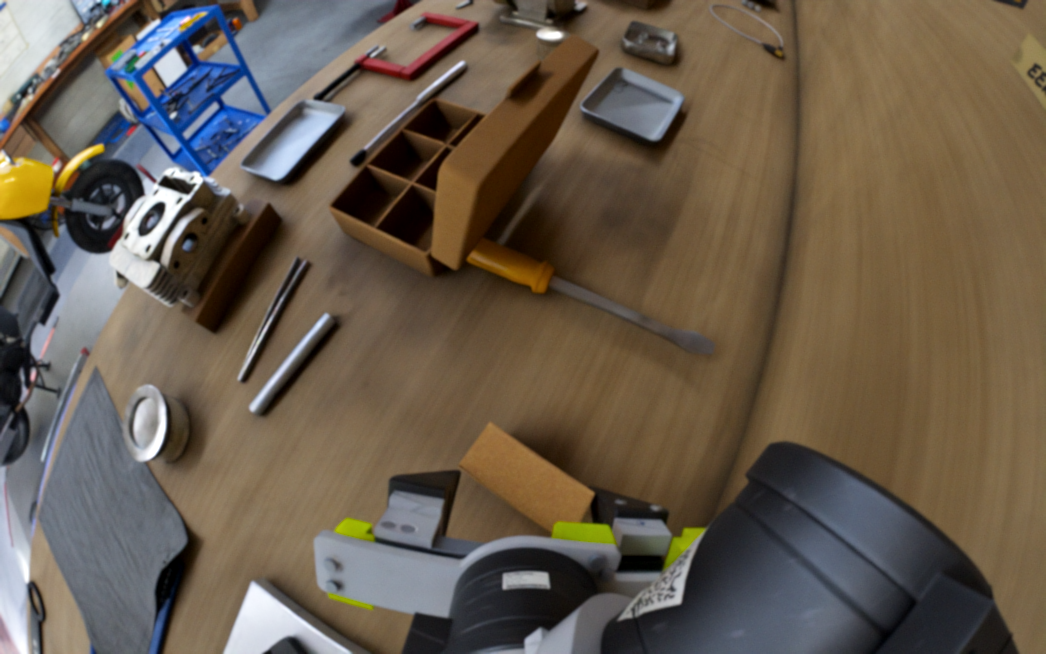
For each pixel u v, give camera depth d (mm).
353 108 398
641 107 404
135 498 226
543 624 84
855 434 148
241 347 288
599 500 189
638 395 284
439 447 267
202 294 273
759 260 333
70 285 1288
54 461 220
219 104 1506
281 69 1867
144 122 1098
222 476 247
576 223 339
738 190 365
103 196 971
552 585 102
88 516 208
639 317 291
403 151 352
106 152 1705
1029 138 56
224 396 271
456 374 287
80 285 1103
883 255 175
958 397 89
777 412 238
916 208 148
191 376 276
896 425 121
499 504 253
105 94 1720
